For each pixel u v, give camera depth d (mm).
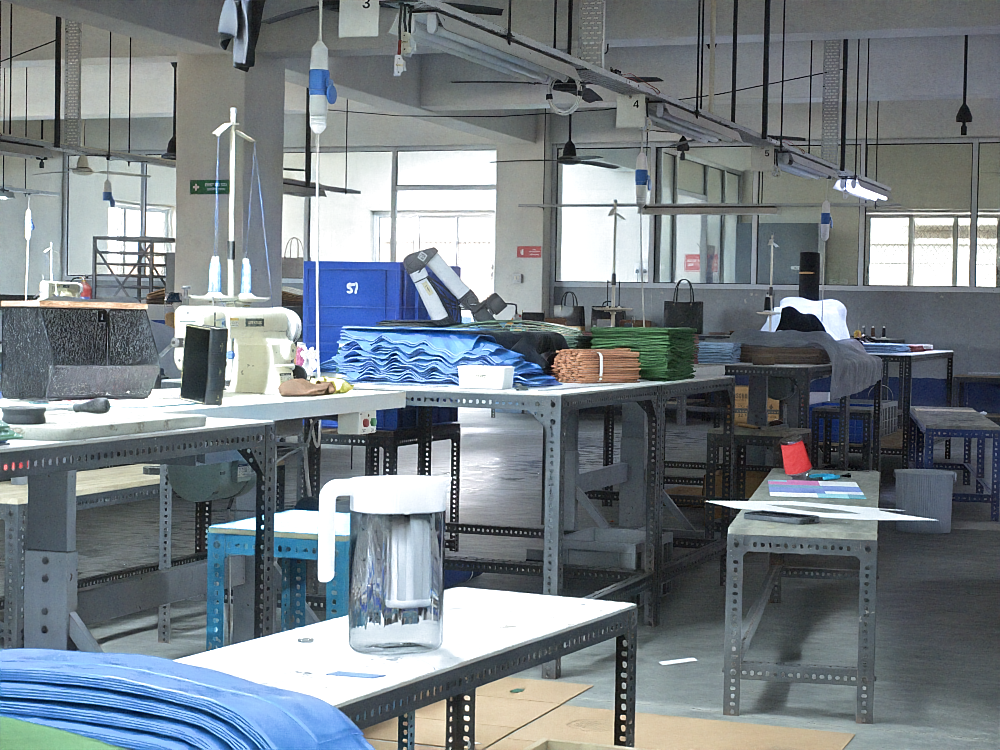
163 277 17942
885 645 5596
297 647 2819
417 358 5422
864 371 9254
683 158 15570
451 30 5652
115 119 19714
